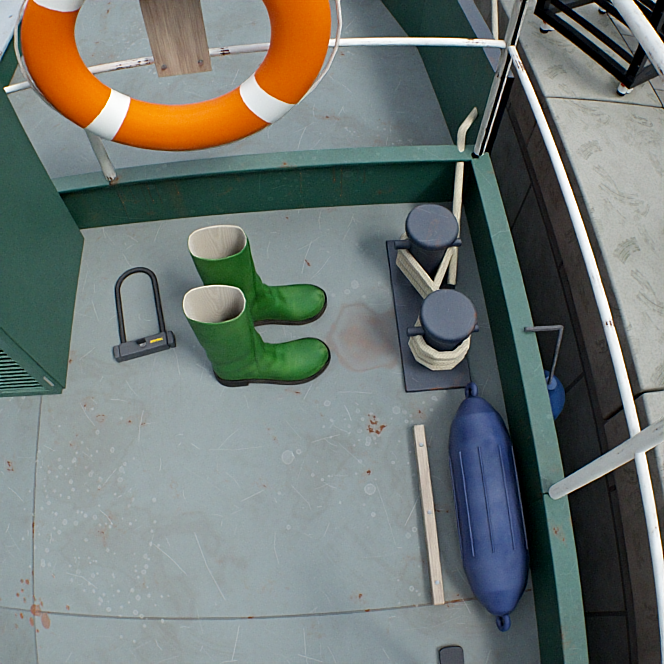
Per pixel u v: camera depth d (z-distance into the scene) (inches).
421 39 45.89
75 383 57.84
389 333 60.35
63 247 58.54
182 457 54.97
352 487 54.03
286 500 53.48
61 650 46.93
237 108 46.24
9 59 76.05
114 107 44.55
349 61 77.37
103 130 45.91
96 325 60.52
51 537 51.38
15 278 47.18
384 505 53.36
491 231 55.58
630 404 32.98
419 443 54.41
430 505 52.20
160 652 47.51
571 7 80.10
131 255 64.05
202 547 51.58
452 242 54.80
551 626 45.12
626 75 71.61
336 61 77.35
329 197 65.07
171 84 75.68
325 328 60.52
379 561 51.29
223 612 49.24
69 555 50.77
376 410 57.05
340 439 55.87
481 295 62.24
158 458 54.88
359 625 48.95
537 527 49.02
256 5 83.43
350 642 48.33
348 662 47.59
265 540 51.97
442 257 58.64
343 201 65.92
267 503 53.35
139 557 51.02
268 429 56.20
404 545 51.88
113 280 62.75
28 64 38.06
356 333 60.32
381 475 54.50
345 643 48.29
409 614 49.34
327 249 64.37
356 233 65.25
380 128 71.95
